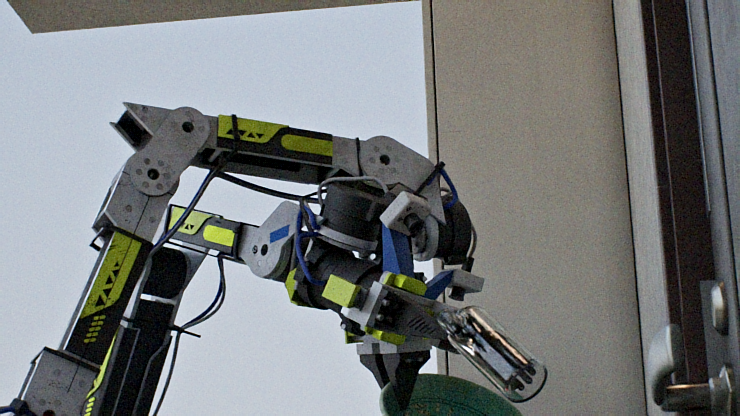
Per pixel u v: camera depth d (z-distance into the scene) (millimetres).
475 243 1745
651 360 1152
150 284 1807
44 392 1485
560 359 2211
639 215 2022
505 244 2275
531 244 2270
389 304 1463
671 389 1216
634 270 2238
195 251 1799
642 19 1408
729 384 1198
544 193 2291
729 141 1103
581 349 2212
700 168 1340
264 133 1654
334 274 1557
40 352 1513
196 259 1832
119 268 1551
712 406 1211
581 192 2284
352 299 1455
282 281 1635
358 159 1690
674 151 1347
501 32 2380
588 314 2226
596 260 2249
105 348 1522
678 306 1322
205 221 1719
